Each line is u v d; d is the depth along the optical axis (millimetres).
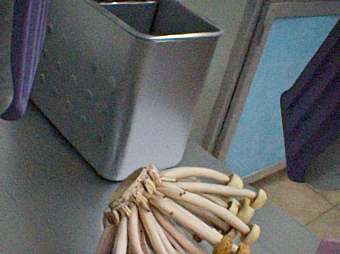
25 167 389
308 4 1286
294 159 76
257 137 1484
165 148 411
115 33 356
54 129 439
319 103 73
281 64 1360
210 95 1320
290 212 1745
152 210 298
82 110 401
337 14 1437
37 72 445
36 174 386
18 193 363
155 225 290
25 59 63
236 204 324
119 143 380
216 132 1341
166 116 391
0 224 334
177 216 294
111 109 373
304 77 78
